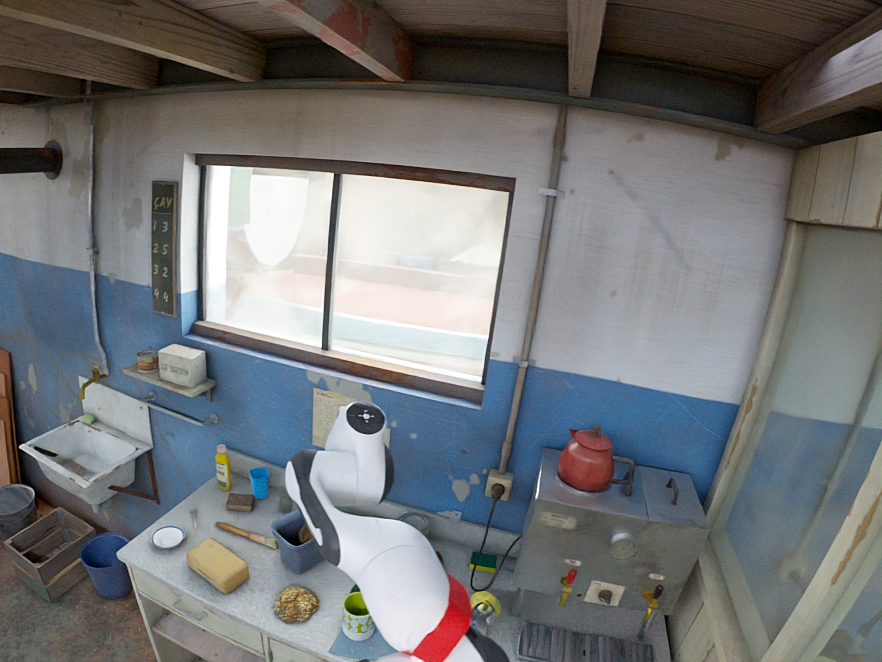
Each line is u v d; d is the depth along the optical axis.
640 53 0.932
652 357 1.194
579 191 1.145
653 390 1.212
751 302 1.094
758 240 1.055
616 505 1.044
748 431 1.120
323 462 0.751
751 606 0.932
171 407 1.680
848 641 1.124
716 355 1.148
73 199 1.592
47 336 1.829
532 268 1.221
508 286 1.248
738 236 1.067
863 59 0.499
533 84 1.060
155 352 1.574
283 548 1.229
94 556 1.826
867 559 0.564
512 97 1.107
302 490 0.691
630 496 1.084
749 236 1.059
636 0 0.677
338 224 1.439
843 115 0.880
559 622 1.168
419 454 1.436
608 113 1.081
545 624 1.159
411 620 0.464
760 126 0.900
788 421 1.131
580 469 1.076
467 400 1.403
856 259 0.991
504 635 1.114
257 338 1.558
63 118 1.522
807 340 1.072
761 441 1.163
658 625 1.158
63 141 1.545
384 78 1.077
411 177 1.296
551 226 1.184
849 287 1.011
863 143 0.685
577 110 1.098
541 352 1.267
